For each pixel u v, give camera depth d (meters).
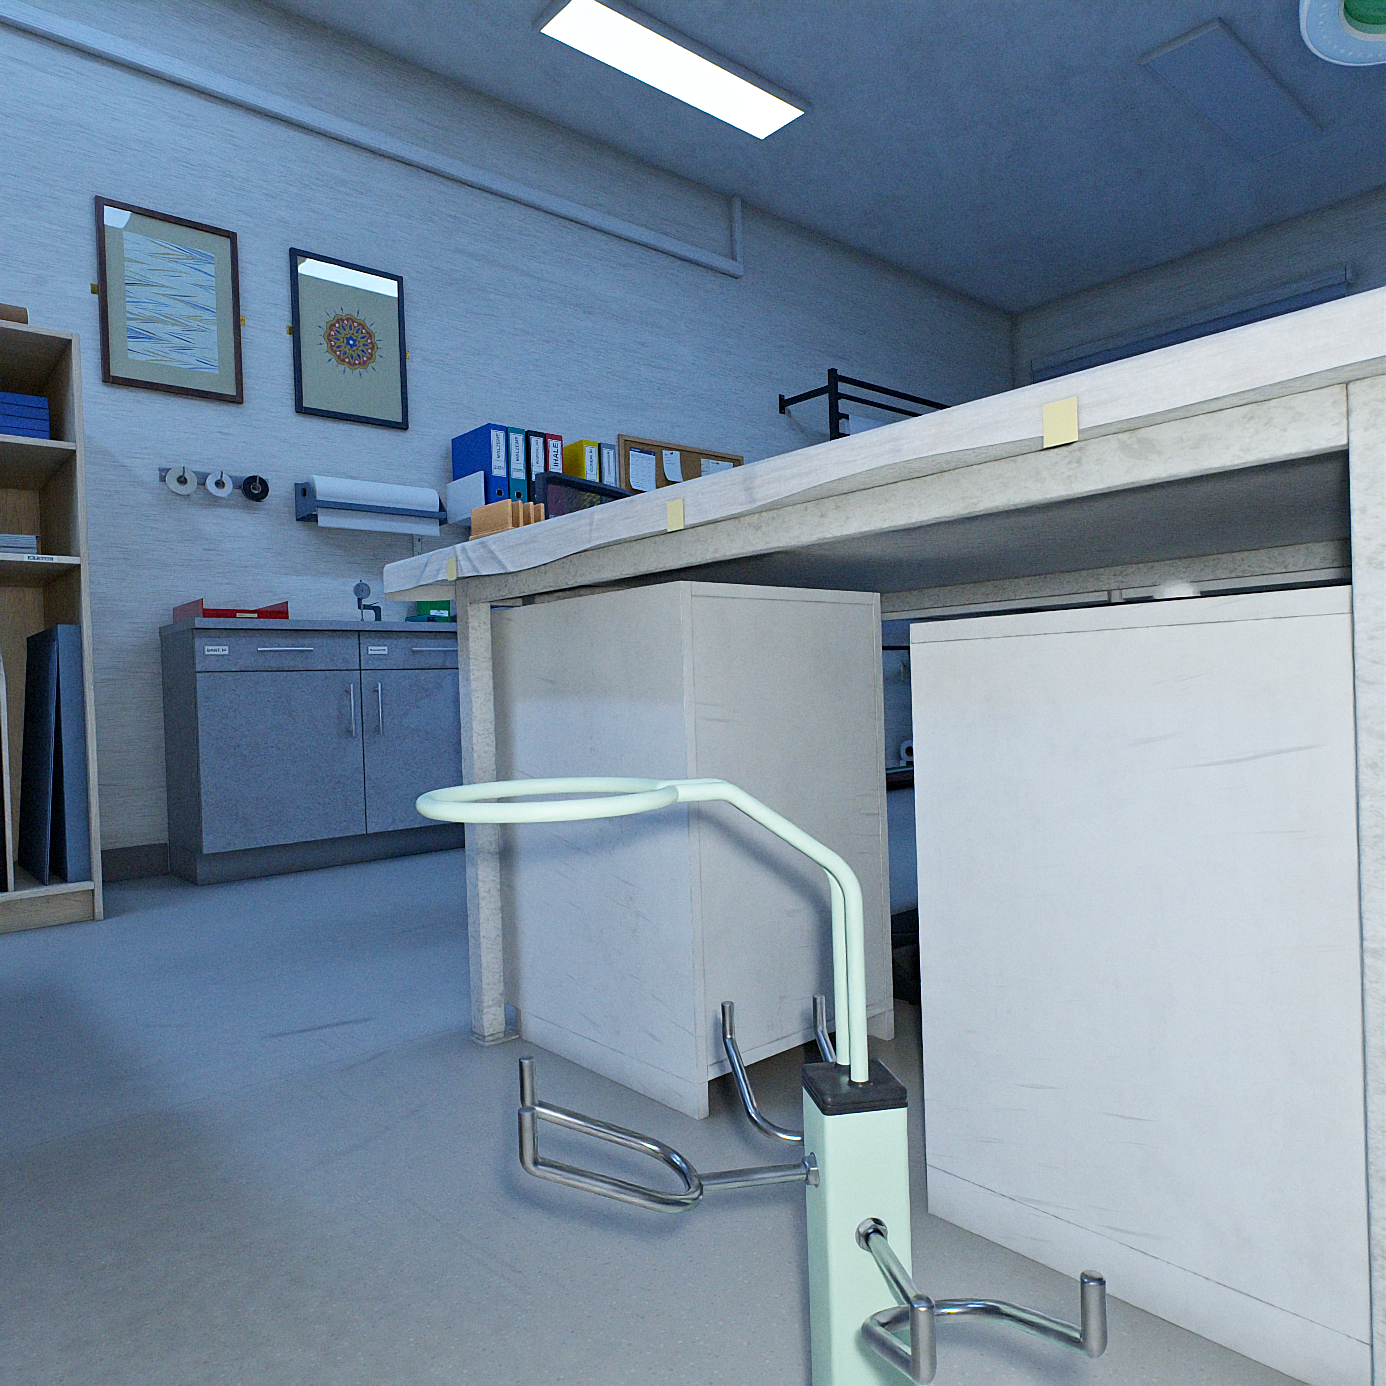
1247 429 0.674
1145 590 1.621
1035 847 0.894
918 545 1.326
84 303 3.057
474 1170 1.119
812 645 1.383
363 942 2.189
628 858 1.319
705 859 1.244
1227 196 5.083
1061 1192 0.886
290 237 3.477
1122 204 5.131
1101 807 0.846
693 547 1.109
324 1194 1.076
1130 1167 0.838
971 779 0.942
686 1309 0.855
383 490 3.531
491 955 1.523
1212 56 3.864
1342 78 4.097
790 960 1.345
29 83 2.970
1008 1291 0.865
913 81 4.017
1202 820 0.784
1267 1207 0.757
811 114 4.225
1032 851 0.897
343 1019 1.665
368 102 3.673
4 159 2.926
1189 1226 0.802
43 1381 0.792
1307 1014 0.732
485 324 3.986
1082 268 5.921
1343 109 4.326
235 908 2.600
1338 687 0.710
